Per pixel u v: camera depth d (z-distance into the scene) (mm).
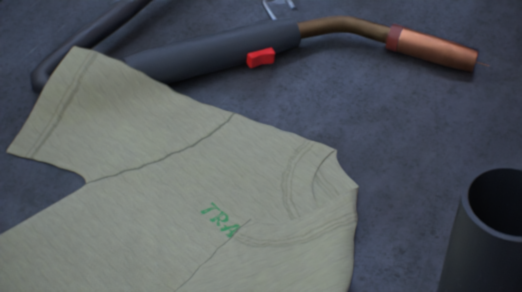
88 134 884
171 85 931
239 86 934
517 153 894
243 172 863
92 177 852
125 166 861
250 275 791
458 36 992
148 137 884
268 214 834
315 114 915
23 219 824
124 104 903
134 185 848
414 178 870
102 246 806
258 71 948
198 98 922
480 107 930
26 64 941
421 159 885
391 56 970
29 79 929
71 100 890
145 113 902
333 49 973
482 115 923
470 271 665
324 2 1018
